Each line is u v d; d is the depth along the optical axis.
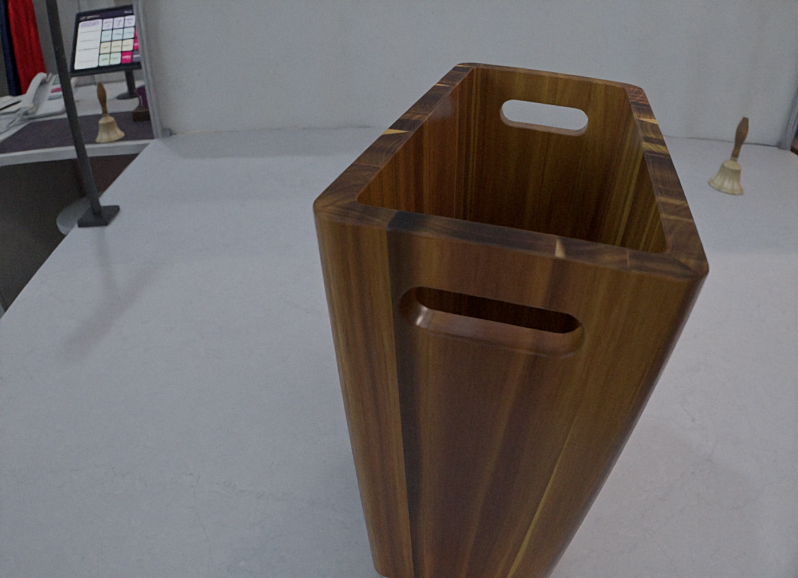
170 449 0.494
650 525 0.438
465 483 0.289
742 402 0.559
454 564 0.354
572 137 0.447
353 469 0.488
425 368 0.242
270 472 0.480
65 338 0.618
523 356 0.222
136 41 1.530
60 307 0.668
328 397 0.561
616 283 0.189
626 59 1.204
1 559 0.369
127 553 0.399
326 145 1.161
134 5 1.026
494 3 1.123
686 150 1.243
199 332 0.639
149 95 1.149
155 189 0.973
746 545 0.412
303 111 1.235
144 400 0.544
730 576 0.389
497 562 0.336
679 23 1.154
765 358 0.620
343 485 0.473
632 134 0.338
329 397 0.561
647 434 0.525
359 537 0.431
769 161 1.238
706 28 1.161
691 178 1.093
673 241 0.201
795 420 0.532
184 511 0.439
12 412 0.511
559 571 0.406
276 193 0.959
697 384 0.584
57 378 0.560
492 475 0.277
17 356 0.584
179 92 1.180
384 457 0.295
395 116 1.258
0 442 0.476
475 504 0.299
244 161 1.083
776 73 1.233
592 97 0.424
